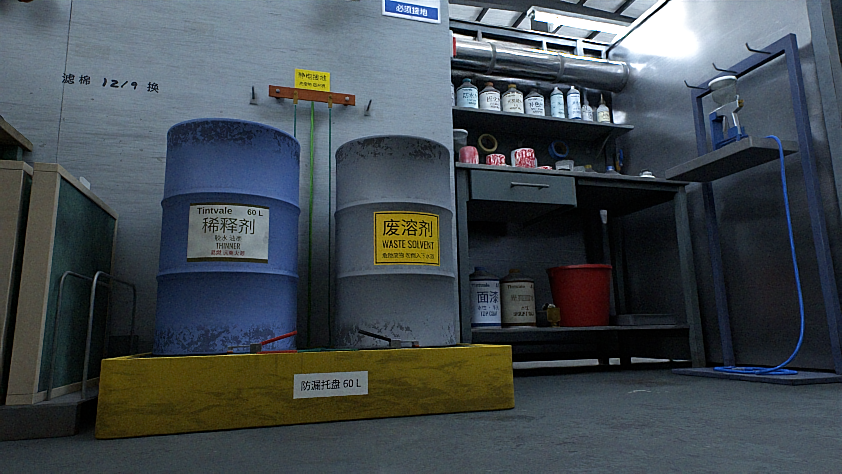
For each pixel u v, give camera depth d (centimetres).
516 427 101.8
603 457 76.9
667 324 234.7
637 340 277.6
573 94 269.8
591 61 284.8
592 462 74.1
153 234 163.7
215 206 130.3
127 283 142.9
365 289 141.8
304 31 190.5
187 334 125.0
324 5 194.7
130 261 160.5
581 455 78.3
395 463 75.9
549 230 282.1
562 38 304.0
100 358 148.2
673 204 256.1
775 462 72.6
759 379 173.6
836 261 183.5
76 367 129.3
